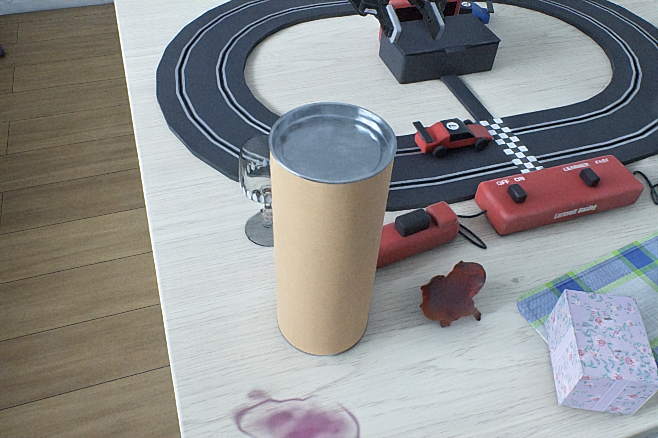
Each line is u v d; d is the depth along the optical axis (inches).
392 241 21.37
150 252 49.90
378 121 15.11
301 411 17.77
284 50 33.13
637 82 31.56
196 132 26.91
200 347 19.22
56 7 80.39
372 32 35.05
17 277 47.45
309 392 18.23
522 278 21.85
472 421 17.76
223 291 20.88
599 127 28.44
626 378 16.39
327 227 14.41
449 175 25.42
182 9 36.21
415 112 29.28
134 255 49.59
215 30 33.84
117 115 63.65
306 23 35.54
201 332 19.63
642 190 24.26
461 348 19.58
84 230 51.41
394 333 19.90
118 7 36.07
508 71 32.45
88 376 41.46
